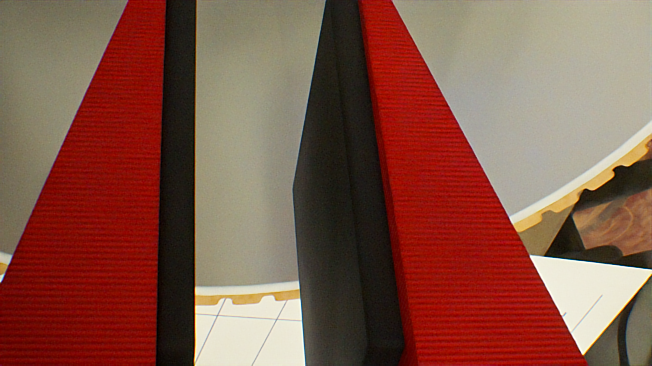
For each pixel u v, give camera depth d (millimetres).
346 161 66
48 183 58
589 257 1139
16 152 118
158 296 57
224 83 141
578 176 123
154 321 53
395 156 64
